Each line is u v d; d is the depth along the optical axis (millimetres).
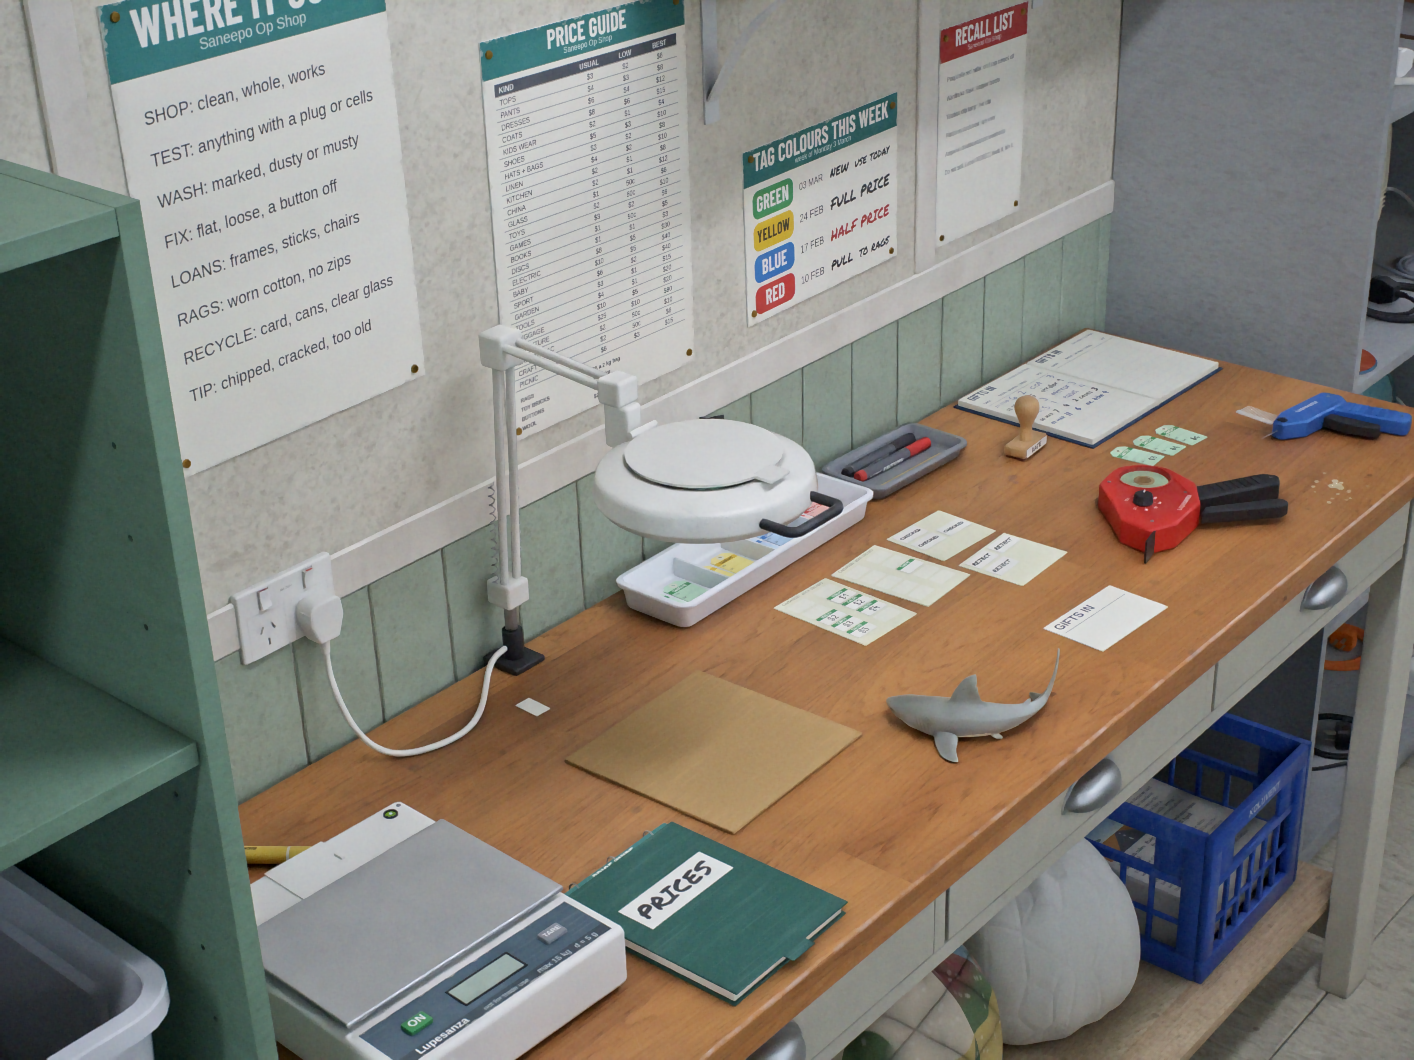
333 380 1942
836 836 1899
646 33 2142
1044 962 2646
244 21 1753
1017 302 2870
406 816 1839
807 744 2032
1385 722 2814
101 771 1304
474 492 2126
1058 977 2654
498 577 2141
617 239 2195
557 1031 1670
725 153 2298
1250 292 2905
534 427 2176
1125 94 2920
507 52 1998
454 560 2135
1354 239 2773
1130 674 2138
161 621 1305
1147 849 2930
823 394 2567
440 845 1779
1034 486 2543
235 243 1810
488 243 2052
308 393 1922
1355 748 2856
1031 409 2594
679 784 1976
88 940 1454
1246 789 3228
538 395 2167
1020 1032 2684
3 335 1304
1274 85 2767
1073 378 2814
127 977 1430
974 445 2656
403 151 1933
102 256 1193
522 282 2102
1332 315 2835
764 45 2298
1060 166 2866
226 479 1878
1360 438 2638
